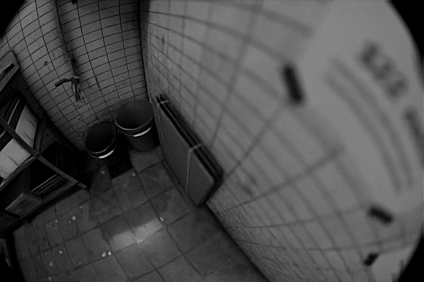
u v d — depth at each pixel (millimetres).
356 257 99
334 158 133
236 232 604
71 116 580
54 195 505
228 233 743
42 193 442
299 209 217
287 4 88
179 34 284
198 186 517
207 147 446
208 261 635
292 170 205
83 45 370
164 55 409
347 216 125
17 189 265
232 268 621
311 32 90
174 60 369
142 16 412
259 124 228
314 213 186
